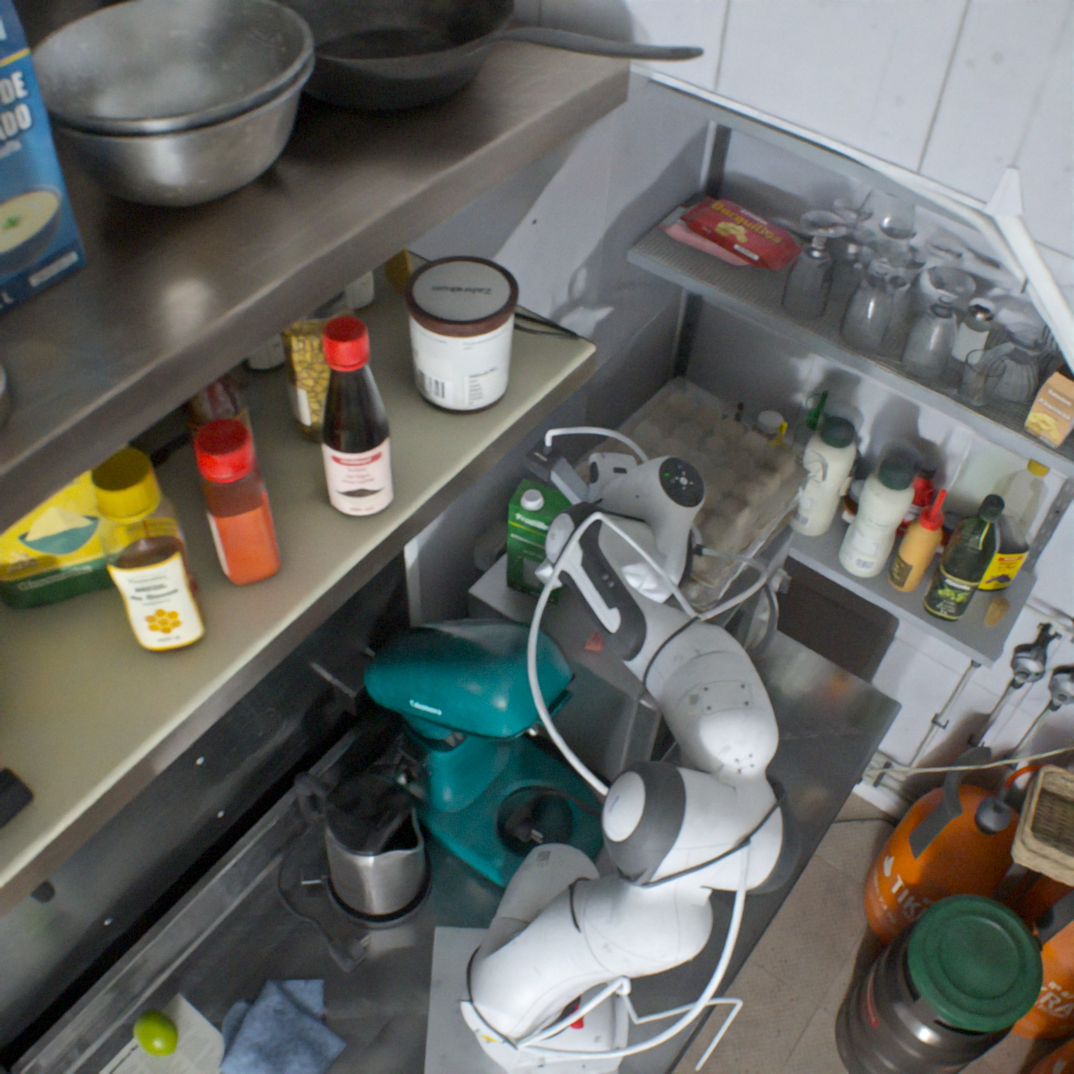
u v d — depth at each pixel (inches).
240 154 27.68
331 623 63.51
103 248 28.55
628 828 40.31
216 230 29.16
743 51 36.12
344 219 29.61
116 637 35.25
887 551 75.48
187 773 58.12
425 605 73.13
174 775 57.10
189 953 62.65
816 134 36.22
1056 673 82.64
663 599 53.81
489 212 56.44
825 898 100.51
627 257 72.35
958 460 77.07
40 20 30.52
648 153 67.97
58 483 24.65
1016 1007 73.16
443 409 42.59
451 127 33.13
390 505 39.47
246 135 27.25
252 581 36.76
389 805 59.89
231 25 30.81
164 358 25.68
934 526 71.74
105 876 55.96
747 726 41.89
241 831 66.52
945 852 86.28
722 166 74.32
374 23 37.48
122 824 55.06
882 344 66.21
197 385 27.08
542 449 59.21
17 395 24.64
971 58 31.35
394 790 60.53
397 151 32.09
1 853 30.02
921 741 97.74
